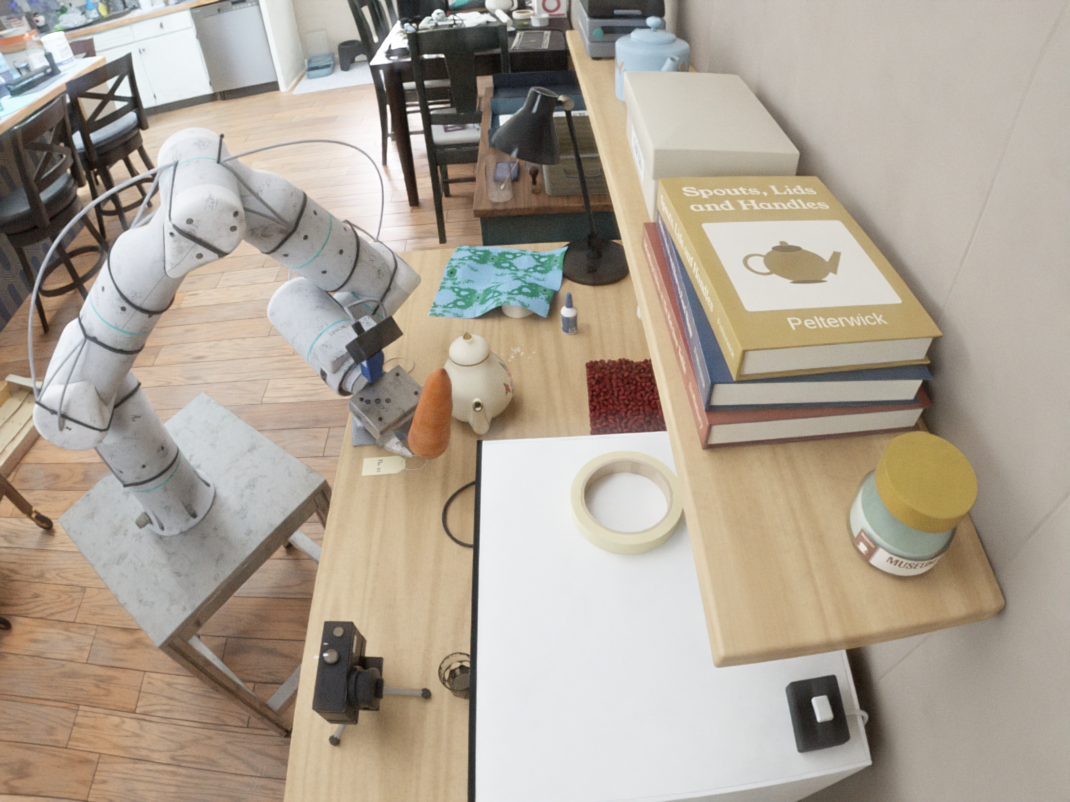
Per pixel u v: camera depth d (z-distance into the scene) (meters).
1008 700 0.274
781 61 0.555
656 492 0.568
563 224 1.519
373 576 0.870
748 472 0.359
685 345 0.401
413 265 1.391
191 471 1.096
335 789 0.663
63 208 2.303
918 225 0.369
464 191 3.164
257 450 1.221
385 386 0.932
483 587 0.510
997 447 0.302
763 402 0.360
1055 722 0.239
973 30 0.272
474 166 3.362
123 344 0.742
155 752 1.328
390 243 2.855
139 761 1.308
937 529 0.272
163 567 1.034
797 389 0.352
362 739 0.708
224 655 1.531
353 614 0.829
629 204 0.572
